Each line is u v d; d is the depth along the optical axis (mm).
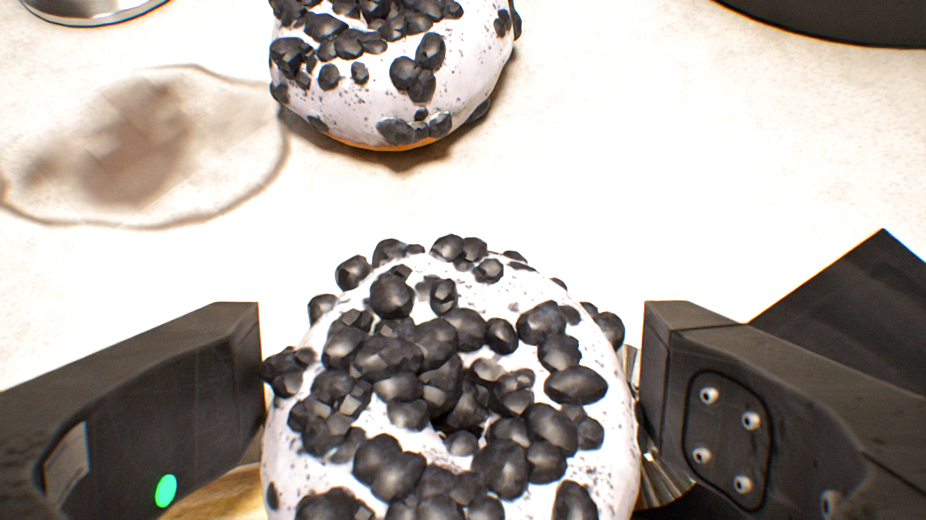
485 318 145
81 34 255
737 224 203
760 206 206
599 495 127
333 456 123
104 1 254
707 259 198
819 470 99
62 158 226
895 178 209
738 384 115
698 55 238
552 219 207
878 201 205
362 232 208
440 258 152
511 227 206
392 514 117
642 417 144
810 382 106
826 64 233
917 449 87
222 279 201
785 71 232
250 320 138
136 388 108
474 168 218
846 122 220
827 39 239
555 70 237
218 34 252
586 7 252
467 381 145
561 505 122
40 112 237
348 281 148
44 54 251
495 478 123
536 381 139
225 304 142
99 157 225
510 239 204
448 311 144
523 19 250
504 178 215
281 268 202
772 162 214
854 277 192
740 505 117
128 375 108
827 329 185
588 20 248
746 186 210
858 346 182
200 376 121
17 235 212
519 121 226
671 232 203
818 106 224
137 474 110
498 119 227
